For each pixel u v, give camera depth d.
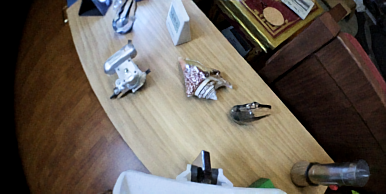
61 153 0.471
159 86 0.337
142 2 0.353
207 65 0.404
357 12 2.482
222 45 0.438
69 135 0.538
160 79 0.341
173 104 0.343
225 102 0.402
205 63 0.403
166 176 0.295
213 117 0.379
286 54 0.451
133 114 0.294
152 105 0.320
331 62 0.388
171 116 0.335
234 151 0.380
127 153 0.728
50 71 0.492
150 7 0.363
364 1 2.885
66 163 0.479
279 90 0.616
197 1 0.834
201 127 0.360
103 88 0.268
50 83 0.488
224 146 0.372
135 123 0.292
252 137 0.409
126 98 0.293
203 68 0.352
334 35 0.334
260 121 0.431
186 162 0.324
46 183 0.306
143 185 0.147
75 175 0.499
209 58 0.411
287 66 0.478
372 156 0.519
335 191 0.846
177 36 0.352
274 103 0.464
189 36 0.377
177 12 0.320
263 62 1.318
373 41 2.435
